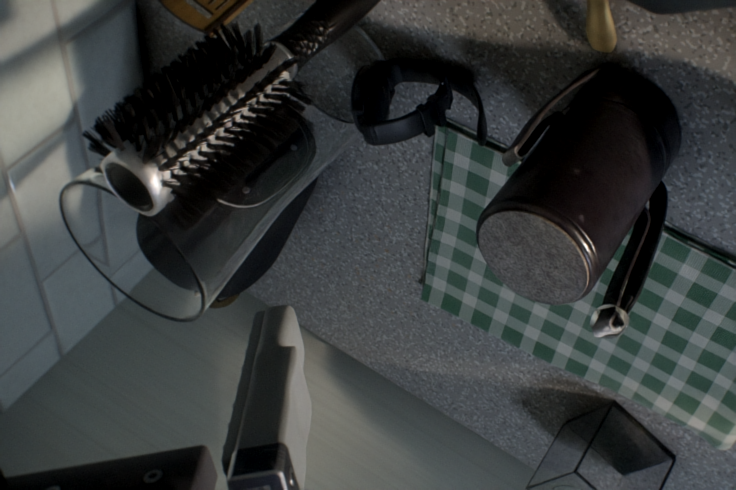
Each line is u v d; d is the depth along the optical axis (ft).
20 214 2.530
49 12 2.224
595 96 1.820
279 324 0.866
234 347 3.257
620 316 1.722
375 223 2.636
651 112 1.805
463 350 2.843
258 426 0.725
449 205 2.382
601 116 1.766
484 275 2.508
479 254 2.459
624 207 1.701
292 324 0.885
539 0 1.853
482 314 2.616
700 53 1.750
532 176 1.668
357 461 3.096
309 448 3.092
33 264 2.703
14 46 2.179
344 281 2.925
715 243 2.044
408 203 2.499
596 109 1.783
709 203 1.978
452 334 2.815
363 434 3.156
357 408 3.208
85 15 2.339
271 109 1.633
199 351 3.224
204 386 3.152
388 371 3.166
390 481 3.077
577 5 1.816
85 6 2.322
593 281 1.659
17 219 2.529
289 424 0.739
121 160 1.426
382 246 2.693
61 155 2.547
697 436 2.537
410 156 2.367
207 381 3.164
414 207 2.497
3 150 2.332
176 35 2.524
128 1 2.469
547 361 2.599
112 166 1.446
